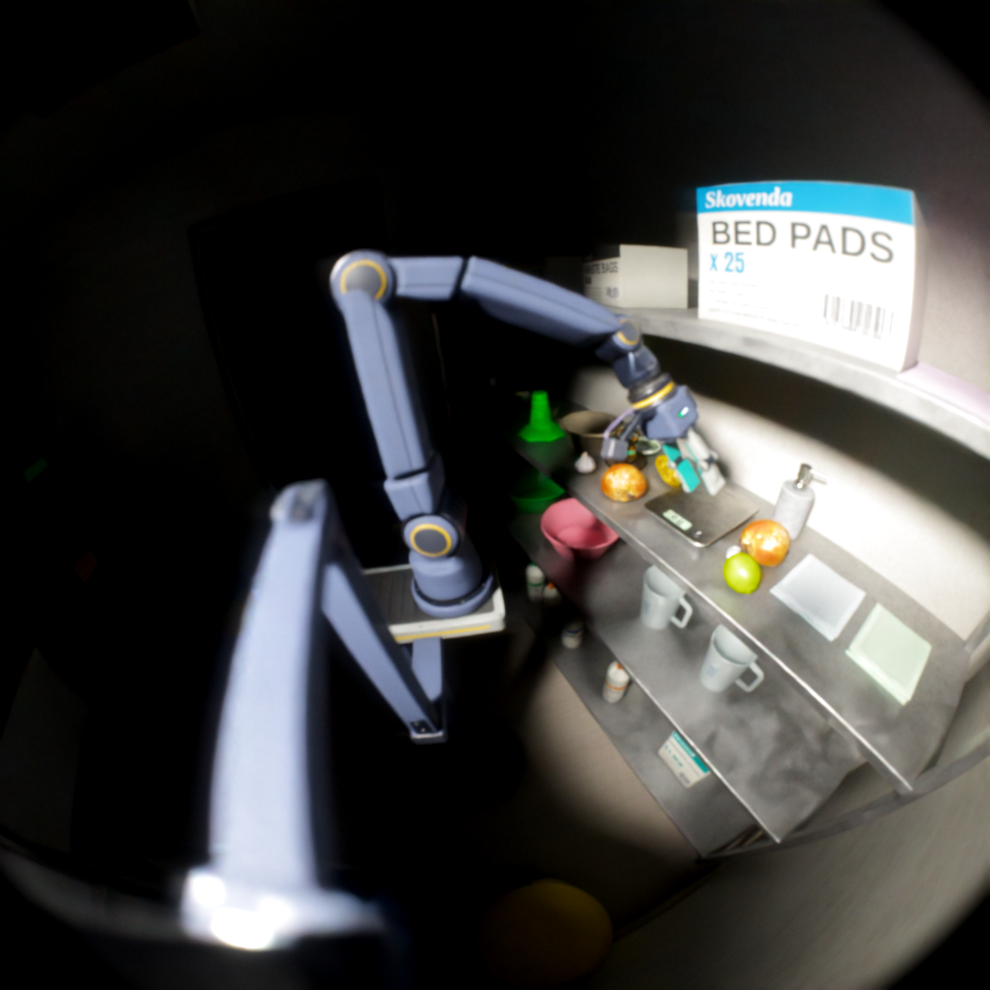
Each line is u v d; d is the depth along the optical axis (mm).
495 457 1834
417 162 1296
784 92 246
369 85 910
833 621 404
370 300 321
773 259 308
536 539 1305
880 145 172
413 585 566
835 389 477
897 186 195
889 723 243
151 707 953
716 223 353
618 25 374
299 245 1294
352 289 312
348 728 1240
